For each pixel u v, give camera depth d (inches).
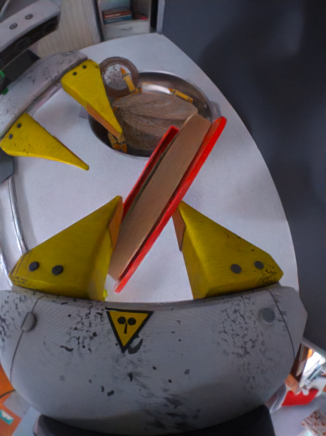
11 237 11.60
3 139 2.89
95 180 12.79
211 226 3.11
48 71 2.78
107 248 2.90
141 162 13.22
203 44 11.08
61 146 4.08
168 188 4.04
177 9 8.41
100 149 12.99
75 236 2.50
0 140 2.98
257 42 6.03
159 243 12.92
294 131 8.98
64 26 14.77
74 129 12.88
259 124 12.43
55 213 12.28
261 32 4.88
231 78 11.80
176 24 11.13
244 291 1.99
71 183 12.58
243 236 13.61
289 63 5.29
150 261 12.77
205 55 12.30
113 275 5.09
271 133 11.60
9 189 11.24
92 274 1.98
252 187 14.02
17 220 11.23
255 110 11.84
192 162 4.06
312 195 9.81
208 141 3.60
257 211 13.91
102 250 2.54
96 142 12.99
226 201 13.66
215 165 13.79
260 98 10.34
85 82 3.64
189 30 10.64
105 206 3.73
